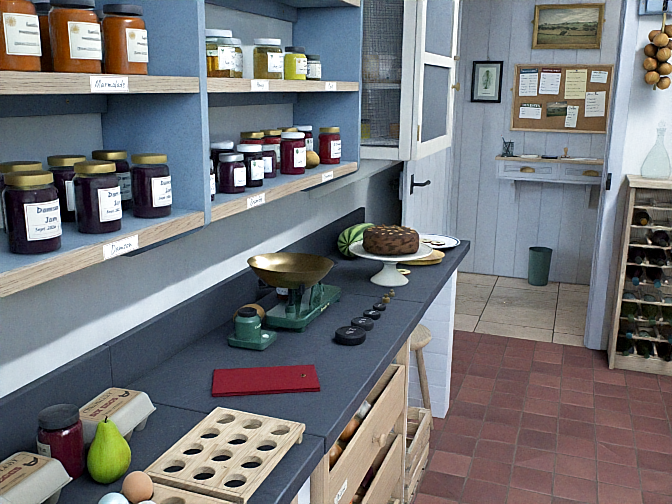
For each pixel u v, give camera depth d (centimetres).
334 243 260.4
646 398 315.0
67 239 102.2
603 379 335.0
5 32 85.3
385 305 192.7
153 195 117.5
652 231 337.0
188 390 140.6
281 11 197.1
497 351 368.7
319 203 247.7
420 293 208.6
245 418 122.2
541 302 454.1
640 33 331.8
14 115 107.8
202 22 119.3
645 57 333.4
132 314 146.0
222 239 180.8
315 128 214.5
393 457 192.3
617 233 356.9
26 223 91.1
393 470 194.0
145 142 127.5
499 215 505.3
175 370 150.3
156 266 152.8
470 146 501.1
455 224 518.7
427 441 254.5
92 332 134.0
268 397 137.9
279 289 199.4
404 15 205.9
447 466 256.3
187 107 122.6
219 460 114.6
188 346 164.2
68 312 126.9
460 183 510.0
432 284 218.3
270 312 177.5
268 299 200.8
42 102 113.1
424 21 207.2
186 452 116.9
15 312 114.6
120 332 142.6
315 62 184.1
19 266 86.9
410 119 212.6
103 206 104.5
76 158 112.6
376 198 319.2
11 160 110.7
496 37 477.3
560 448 270.2
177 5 118.7
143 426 124.3
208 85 123.6
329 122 212.4
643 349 342.2
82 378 128.8
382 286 215.4
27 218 91.0
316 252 242.7
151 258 150.7
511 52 476.1
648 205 347.4
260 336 165.3
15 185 94.8
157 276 153.6
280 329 176.3
